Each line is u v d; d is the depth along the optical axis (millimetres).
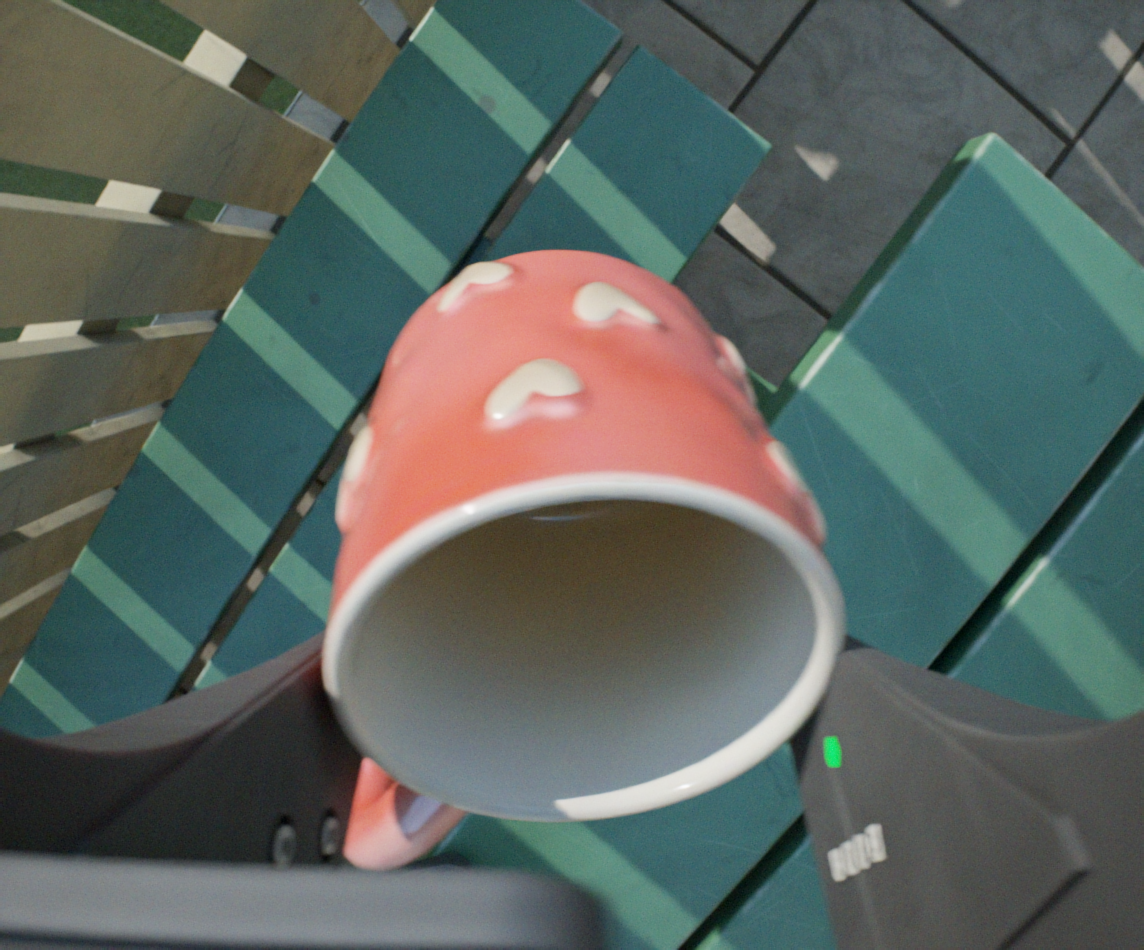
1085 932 65
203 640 733
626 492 101
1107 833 63
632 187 665
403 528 105
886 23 1042
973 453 409
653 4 1037
